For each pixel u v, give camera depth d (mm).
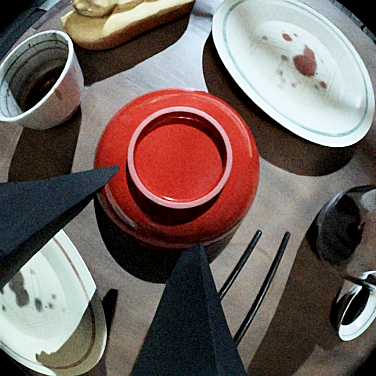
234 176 112
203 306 64
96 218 149
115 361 145
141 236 120
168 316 72
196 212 109
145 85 155
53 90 94
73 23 119
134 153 104
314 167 167
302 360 162
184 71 158
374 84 183
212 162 110
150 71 156
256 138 162
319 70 168
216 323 60
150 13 127
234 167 112
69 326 136
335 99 168
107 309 147
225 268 157
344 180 170
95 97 151
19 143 143
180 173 108
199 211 109
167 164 108
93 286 128
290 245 162
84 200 56
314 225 165
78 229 147
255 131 162
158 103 110
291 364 161
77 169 149
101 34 126
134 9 125
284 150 164
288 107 151
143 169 106
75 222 147
